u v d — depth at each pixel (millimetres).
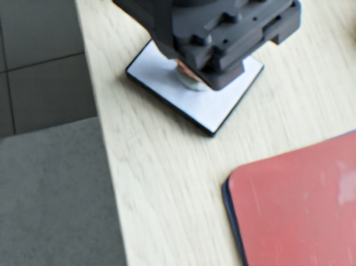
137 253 382
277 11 266
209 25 271
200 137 402
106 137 420
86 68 1269
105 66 441
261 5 270
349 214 345
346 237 340
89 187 700
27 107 1267
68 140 730
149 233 385
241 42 265
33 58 1309
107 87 434
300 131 384
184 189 391
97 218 682
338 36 402
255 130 393
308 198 358
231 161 390
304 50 406
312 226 350
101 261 661
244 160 388
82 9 466
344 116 379
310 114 387
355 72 388
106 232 673
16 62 1316
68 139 730
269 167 373
